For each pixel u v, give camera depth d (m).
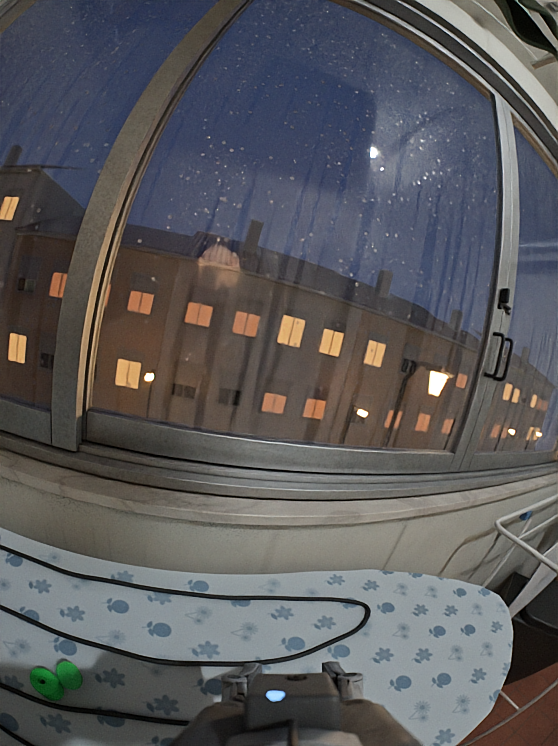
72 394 0.310
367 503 0.453
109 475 0.330
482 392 0.593
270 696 0.052
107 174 0.268
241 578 0.330
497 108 0.479
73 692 0.084
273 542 0.392
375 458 0.523
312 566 0.427
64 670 0.096
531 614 0.544
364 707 0.059
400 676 0.187
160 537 0.337
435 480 0.551
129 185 0.314
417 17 0.312
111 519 0.311
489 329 0.569
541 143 0.566
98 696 0.095
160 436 0.398
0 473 0.239
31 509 0.270
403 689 0.167
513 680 0.453
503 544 0.697
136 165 0.292
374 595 0.334
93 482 0.308
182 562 0.354
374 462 0.525
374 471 0.530
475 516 0.564
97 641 0.158
